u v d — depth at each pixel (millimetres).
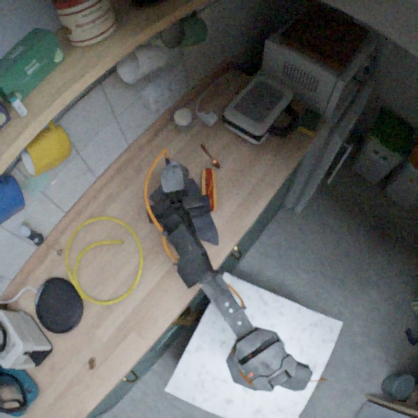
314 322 953
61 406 698
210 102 1107
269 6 1126
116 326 808
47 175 733
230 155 1012
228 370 905
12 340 620
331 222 1843
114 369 756
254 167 991
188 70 983
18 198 487
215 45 1008
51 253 900
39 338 733
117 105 812
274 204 1420
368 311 1604
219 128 1057
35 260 864
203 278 577
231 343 942
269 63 1064
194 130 1058
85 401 710
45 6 433
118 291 849
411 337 1490
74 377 741
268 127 957
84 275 870
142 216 939
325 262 1745
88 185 919
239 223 919
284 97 996
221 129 1055
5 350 595
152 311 825
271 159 1001
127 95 820
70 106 679
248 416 832
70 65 436
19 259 800
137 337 795
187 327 1635
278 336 547
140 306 831
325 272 1721
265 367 522
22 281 852
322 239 1803
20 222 730
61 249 904
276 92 1005
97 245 907
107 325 809
